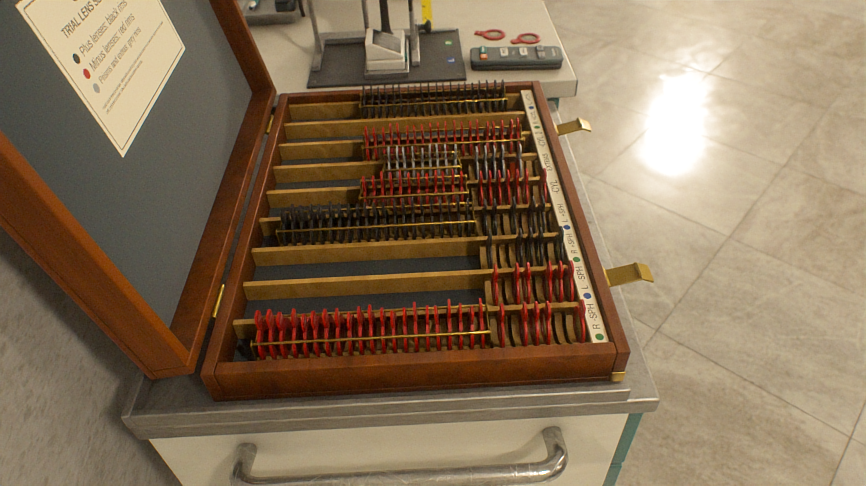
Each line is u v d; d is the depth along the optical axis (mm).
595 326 525
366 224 614
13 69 396
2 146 339
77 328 588
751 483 1240
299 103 824
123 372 669
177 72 615
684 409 1367
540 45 910
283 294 590
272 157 719
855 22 2761
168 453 550
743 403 1373
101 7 504
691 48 2631
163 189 549
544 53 891
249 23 1039
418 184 642
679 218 1834
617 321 519
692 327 1533
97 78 482
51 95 427
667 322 1548
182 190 583
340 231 614
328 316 527
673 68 2508
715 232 1784
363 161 725
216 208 633
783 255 1707
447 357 498
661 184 1956
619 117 2252
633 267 579
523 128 800
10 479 486
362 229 646
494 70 898
